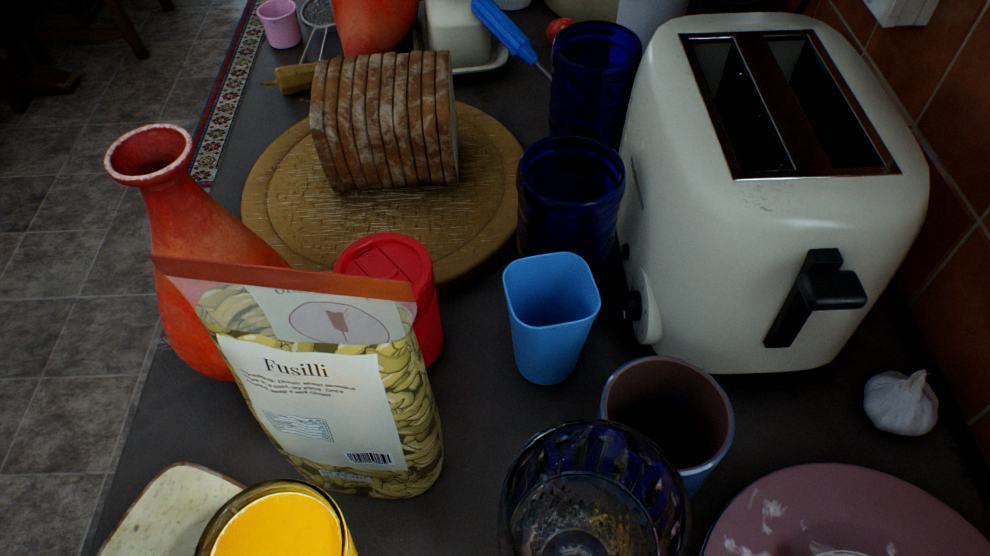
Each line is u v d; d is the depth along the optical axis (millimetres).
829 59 455
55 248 1869
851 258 386
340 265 464
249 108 752
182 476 462
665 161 426
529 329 434
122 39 2556
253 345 326
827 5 661
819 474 433
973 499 451
